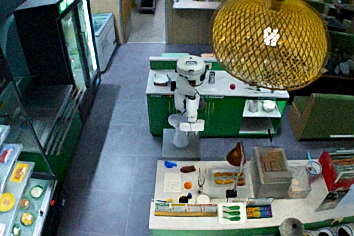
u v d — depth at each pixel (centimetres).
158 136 395.3
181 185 237.1
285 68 83.4
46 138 272.6
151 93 336.5
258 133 384.8
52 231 255.0
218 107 351.2
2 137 208.6
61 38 303.6
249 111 366.6
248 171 247.9
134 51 584.7
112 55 573.3
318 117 351.8
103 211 302.7
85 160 359.6
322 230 190.7
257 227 185.7
